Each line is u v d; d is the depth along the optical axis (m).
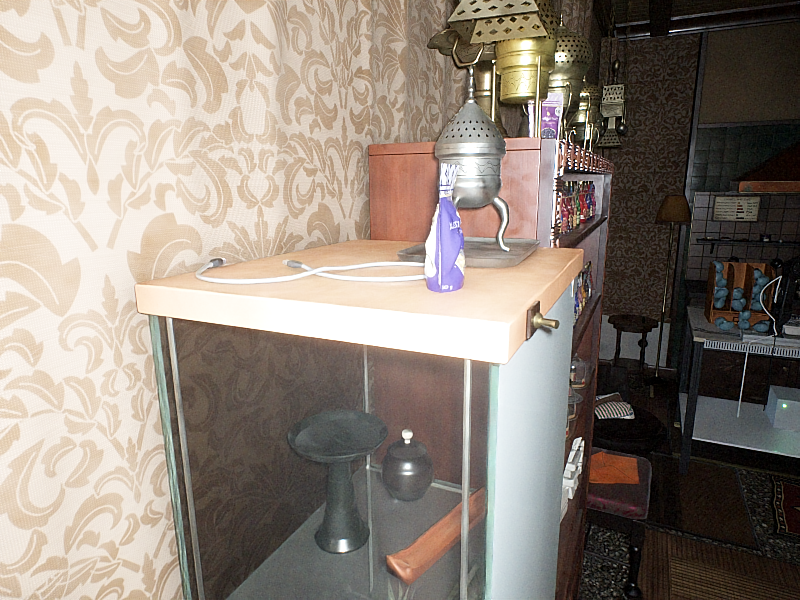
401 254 0.602
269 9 0.635
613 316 4.519
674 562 2.373
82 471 0.485
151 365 0.544
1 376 0.410
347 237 0.878
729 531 2.578
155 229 0.534
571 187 1.262
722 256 4.204
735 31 3.884
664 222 4.320
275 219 0.695
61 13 0.433
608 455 2.455
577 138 1.768
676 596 2.179
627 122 4.316
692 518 2.680
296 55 0.714
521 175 0.789
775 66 3.826
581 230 1.271
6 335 0.411
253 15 0.624
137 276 0.520
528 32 0.590
